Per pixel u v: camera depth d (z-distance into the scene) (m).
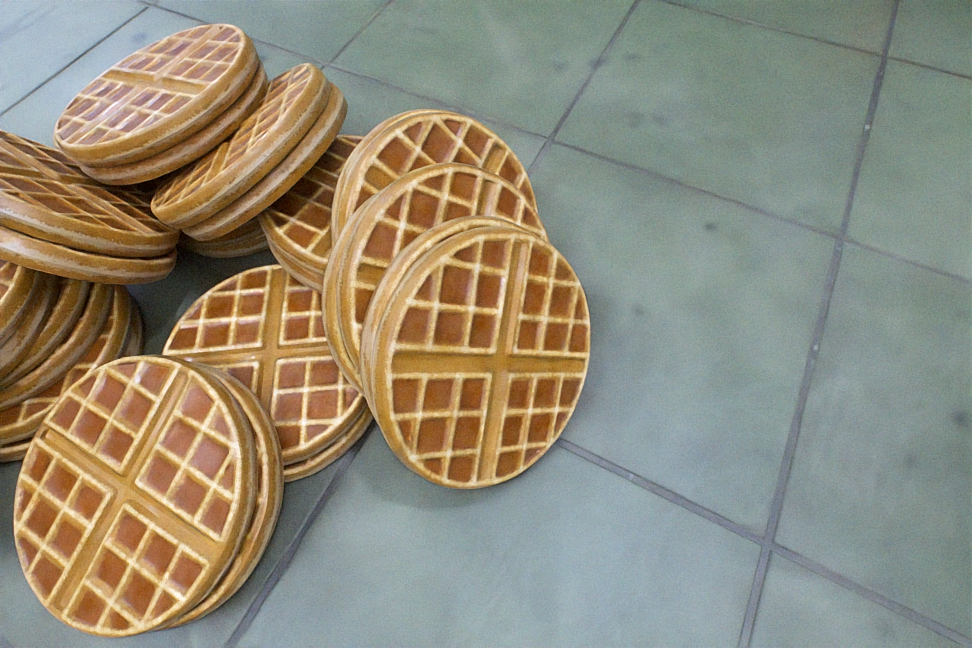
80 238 0.341
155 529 0.323
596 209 0.513
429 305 0.299
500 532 0.373
